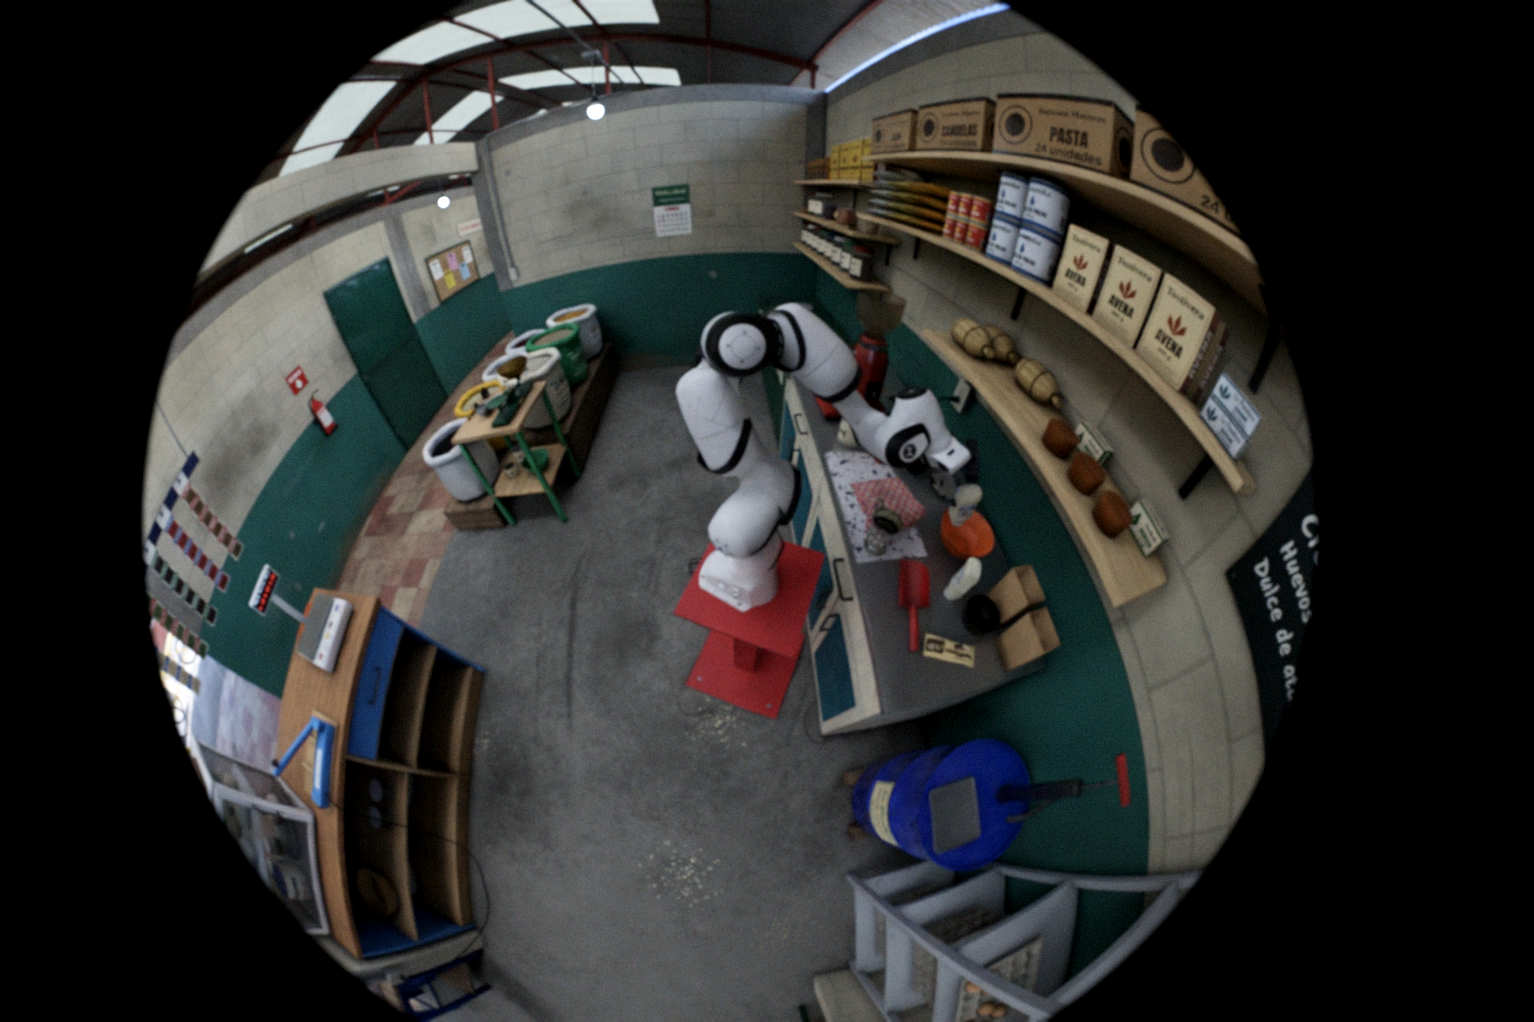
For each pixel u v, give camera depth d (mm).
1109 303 298
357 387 1998
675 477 2411
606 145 1584
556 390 2083
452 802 1011
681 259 2519
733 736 1431
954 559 952
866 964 585
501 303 4360
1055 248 379
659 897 942
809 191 2020
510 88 1561
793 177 1924
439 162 999
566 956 652
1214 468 208
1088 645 567
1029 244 414
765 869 1036
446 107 1160
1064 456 526
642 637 1732
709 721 1476
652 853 1082
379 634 888
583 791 1244
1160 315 195
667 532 2131
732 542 649
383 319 2106
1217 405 133
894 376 1606
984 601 810
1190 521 282
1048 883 364
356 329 1778
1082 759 481
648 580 1934
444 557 2031
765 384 2913
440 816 945
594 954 690
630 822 1170
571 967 609
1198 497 257
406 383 2697
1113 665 469
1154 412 350
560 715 1466
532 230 2070
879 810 872
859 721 948
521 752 1327
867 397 1280
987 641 787
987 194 614
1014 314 730
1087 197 242
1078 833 373
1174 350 193
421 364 2887
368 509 2313
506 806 1140
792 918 866
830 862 1034
